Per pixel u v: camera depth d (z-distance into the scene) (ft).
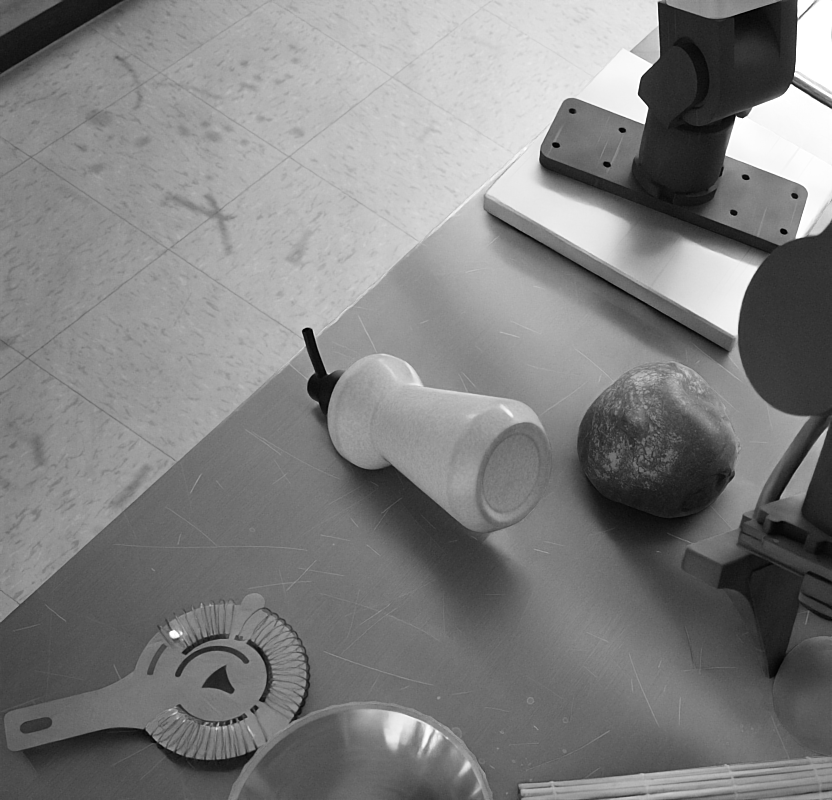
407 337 2.325
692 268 2.516
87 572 1.945
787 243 1.164
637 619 2.133
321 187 6.418
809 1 3.170
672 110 2.304
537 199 2.513
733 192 2.612
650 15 7.783
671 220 2.572
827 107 2.968
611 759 1.991
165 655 1.868
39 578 5.004
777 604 1.665
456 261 2.449
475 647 2.035
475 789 1.575
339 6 7.153
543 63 7.315
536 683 2.027
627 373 2.207
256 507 2.071
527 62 7.287
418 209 6.498
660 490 2.149
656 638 2.122
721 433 2.176
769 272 1.184
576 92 7.253
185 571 1.984
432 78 7.028
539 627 2.081
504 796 1.918
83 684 1.854
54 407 5.412
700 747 2.038
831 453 1.417
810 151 2.871
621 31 7.635
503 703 1.996
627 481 2.146
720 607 2.184
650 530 2.232
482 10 7.430
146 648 1.866
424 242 2.454
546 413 2.311
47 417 5.379
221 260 6.029
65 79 6.385
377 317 2.333
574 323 2.438
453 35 7.255
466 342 2.352
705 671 2.112
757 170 2.665
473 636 2.044
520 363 2.356
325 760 1.604
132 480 5.321
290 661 1.909
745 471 2.351
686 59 2.194
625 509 2.243
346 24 7.089
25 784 1.763
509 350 2.366
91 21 6.635
